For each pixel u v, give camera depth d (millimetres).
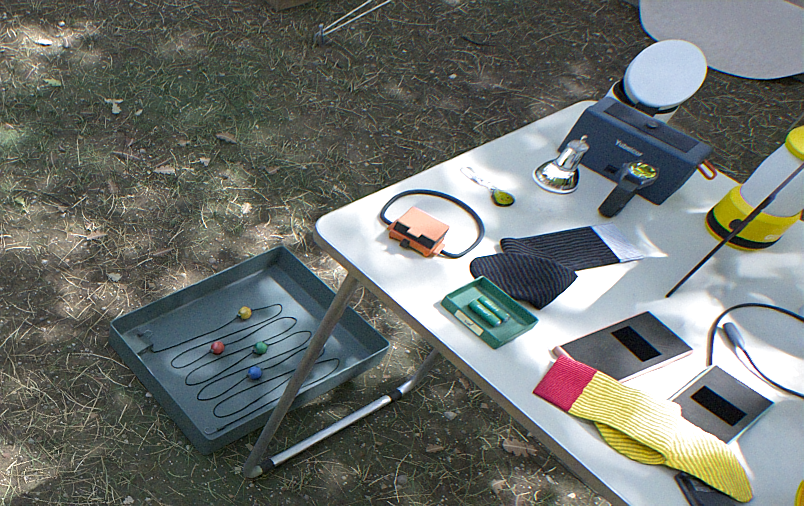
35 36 2533
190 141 2224
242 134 2246
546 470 1598
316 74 2426
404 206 1013
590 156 1050
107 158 2171
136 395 1705
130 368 1733
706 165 981
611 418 800
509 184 1041
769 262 960
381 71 2437
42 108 2307
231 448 1629
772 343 885
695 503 756
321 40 2498
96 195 2081
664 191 1002
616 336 874
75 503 1533
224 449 1627
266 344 1752
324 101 2342
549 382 844
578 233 978
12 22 2582
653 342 870
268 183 2121
